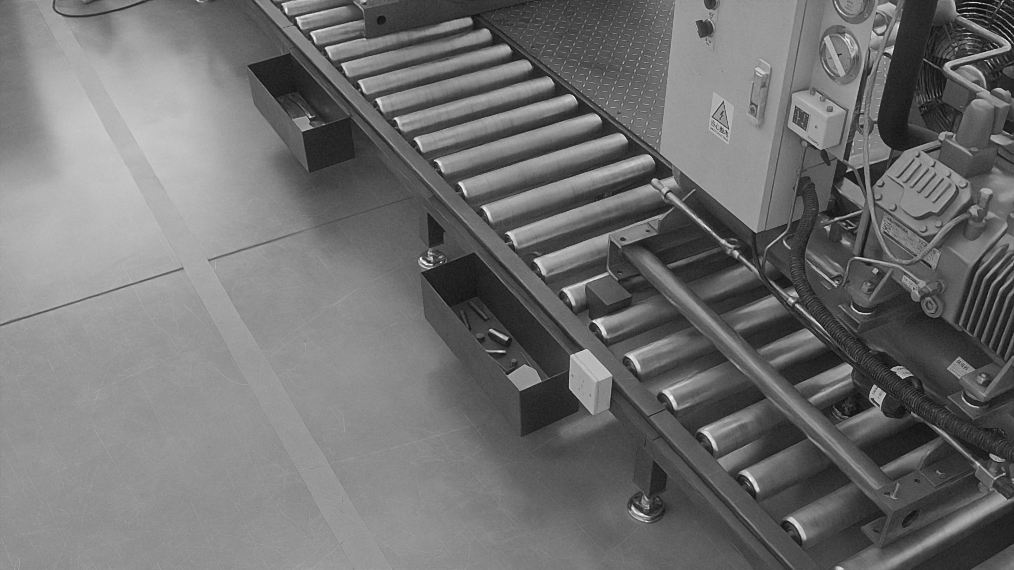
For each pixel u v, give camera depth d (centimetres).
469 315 240.8
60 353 243.9
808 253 192.2
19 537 203.6
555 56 298.4
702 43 188.9
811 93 173.0
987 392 151.2
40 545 202.2
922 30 172.8
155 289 261.8
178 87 340.7
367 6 302.0
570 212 239.7
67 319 253.1
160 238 278.0
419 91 283.0
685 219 219.5
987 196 148.1
